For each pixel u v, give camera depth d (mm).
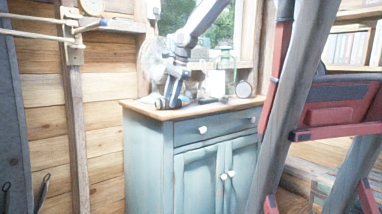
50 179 1336
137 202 1313
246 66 1890
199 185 1225
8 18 987
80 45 1108
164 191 1093
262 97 1466
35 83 1226
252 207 851
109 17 1376
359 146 909
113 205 1577
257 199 820
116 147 1523
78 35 1144
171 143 1072
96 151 1454
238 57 1994
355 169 929
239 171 1399
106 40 1385
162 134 1042
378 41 1411
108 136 1481
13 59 1013
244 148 1393
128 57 1473
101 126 1446
